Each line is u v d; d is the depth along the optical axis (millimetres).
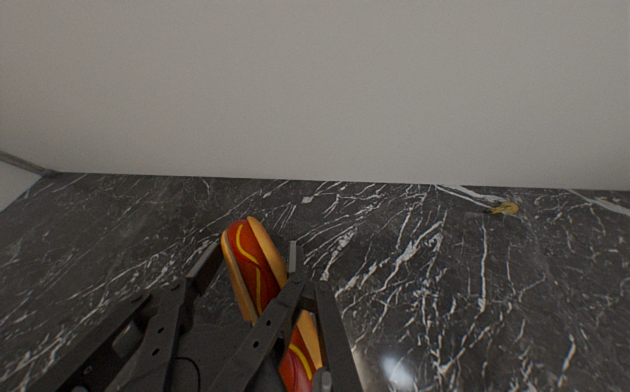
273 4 161
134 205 423
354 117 273
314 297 96
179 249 362
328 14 166
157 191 446
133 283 326
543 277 331
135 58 209
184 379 61
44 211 414
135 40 192
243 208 417
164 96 254
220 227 390
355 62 202
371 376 256
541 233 380
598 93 223
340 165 396
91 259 351
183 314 85
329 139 320
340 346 71
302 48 192
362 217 403
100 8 169
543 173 390
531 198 432
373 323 291
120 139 346
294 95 243
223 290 319
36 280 329
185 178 470
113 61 213
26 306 306
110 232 383
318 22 171
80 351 68
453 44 183
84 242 371
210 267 124
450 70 206
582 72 202
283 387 61
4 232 384
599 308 303
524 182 429
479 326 289
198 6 165
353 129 296
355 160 376
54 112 290
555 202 425
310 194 440
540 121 265
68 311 302
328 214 408
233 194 440
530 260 348
